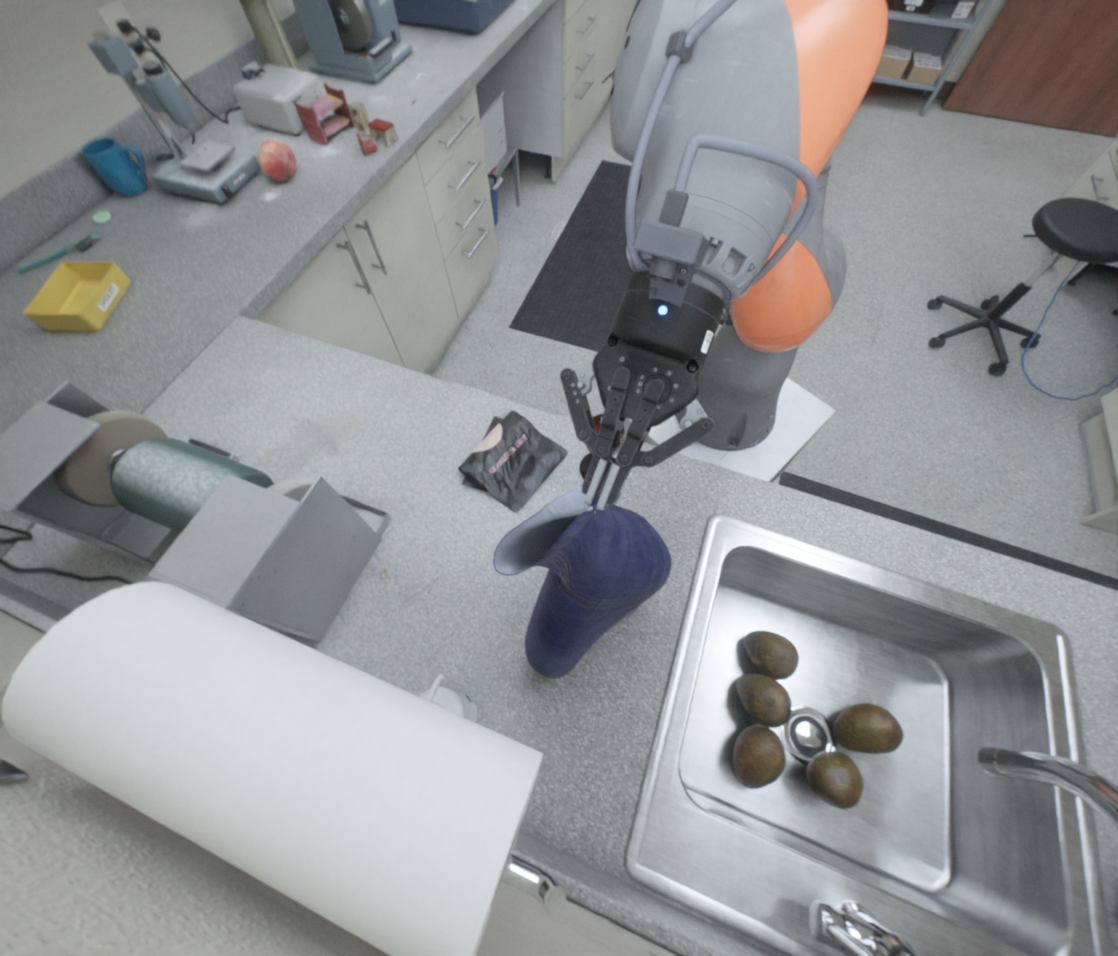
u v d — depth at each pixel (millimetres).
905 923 537
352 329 1432
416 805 221
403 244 1535
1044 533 1719
